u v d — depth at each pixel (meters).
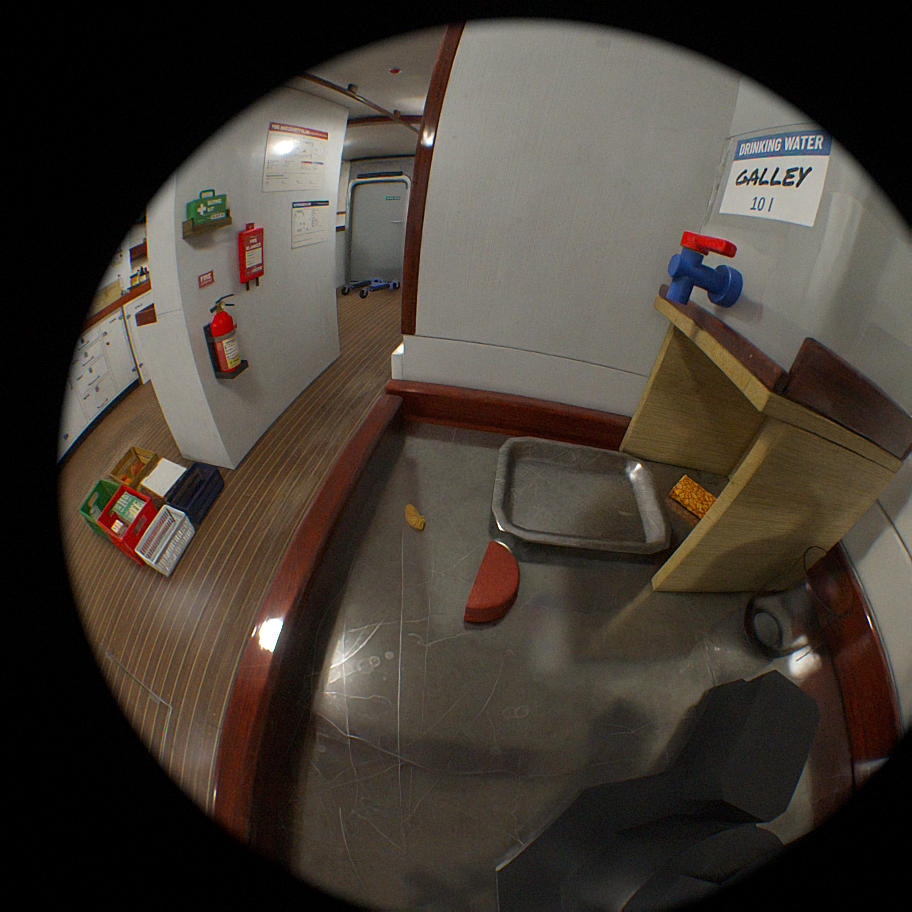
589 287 0.330
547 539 0.293
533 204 0.268
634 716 0.204
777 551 0.250
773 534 0.232
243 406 1.358
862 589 0.236
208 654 0.735
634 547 0.302
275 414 1.682
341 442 1.657
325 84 0.531
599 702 0.211
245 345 1.251
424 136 0.208
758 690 0.172
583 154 0.224
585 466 0.404
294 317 1.618
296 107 0.652
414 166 0.233
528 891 0.090
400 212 3.535
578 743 0.186
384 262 4.055
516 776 0.163
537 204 0.268
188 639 0.733
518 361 0.398
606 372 0.402
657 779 0.158
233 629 0.844
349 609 0.230
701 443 0.415
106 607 0.584
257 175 0.770
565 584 0.285
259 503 1.265
